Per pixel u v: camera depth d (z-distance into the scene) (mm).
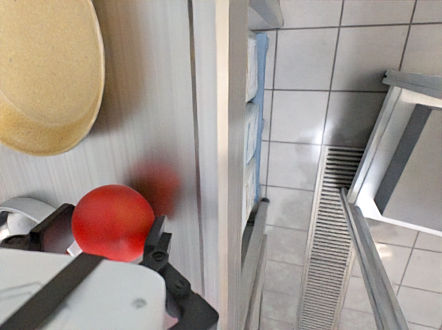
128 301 102
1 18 177
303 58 897
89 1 133
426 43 788
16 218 258
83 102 183
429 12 760
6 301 93
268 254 1250
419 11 765
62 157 215
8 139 195
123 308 98
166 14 150
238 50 157
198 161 160
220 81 139
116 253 168
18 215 255
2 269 106
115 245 165
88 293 101
